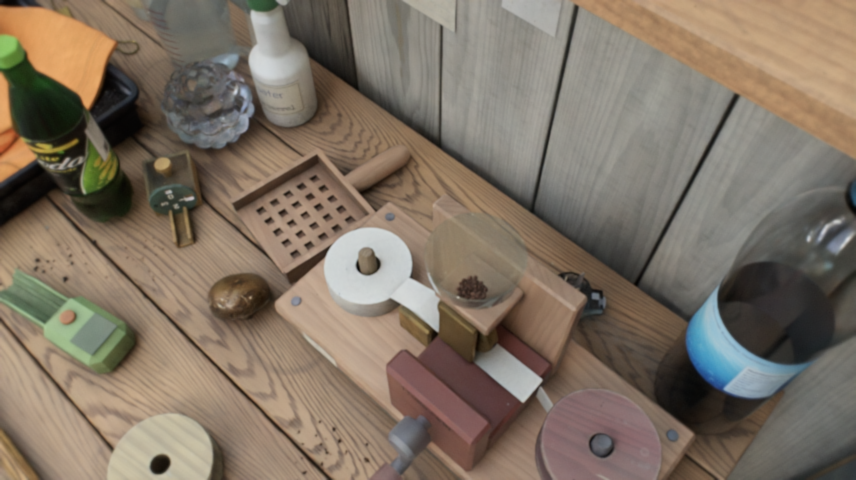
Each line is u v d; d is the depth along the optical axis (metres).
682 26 0.287
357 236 0.624
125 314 0.697
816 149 0.483
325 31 0.853
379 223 0.662
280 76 0.747
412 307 0.569
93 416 0.644
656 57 0.527
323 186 0.767
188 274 0.719
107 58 0.788
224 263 0.725
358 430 0.635
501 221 0.749
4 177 0.714
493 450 0.552
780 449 0.762
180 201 0.740
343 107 0.834
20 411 0.647
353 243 0.620
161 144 0.808
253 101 0.841
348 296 0.594
